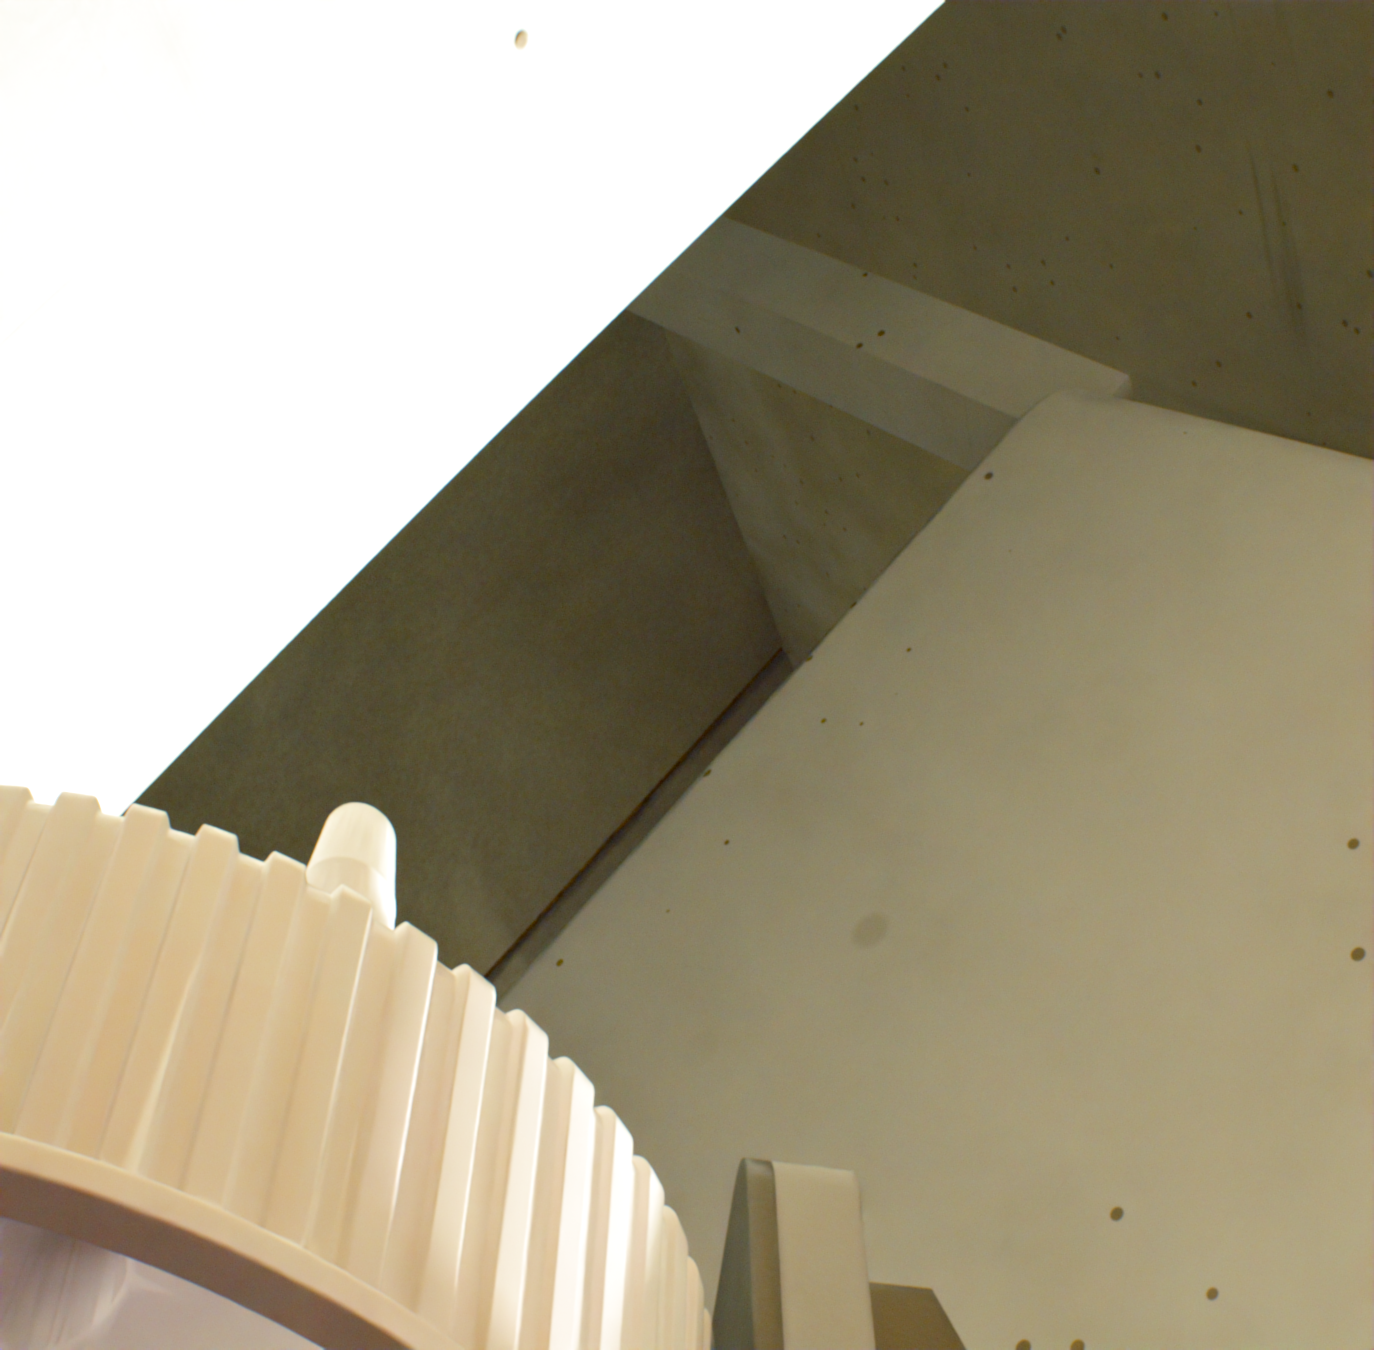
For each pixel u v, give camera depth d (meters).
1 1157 0.068
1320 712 0.437
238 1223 0.070
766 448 1.142
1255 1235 0.357
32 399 0.182
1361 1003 0.380
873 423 0.668
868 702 0.513
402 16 0.196
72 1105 0.072
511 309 0.215
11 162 0.174
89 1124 0.072
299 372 0.200
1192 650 0.470
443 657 1.124
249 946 0.080
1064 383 0.594
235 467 0.199
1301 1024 0.383
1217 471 0.510
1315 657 0.449
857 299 0.665
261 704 1.054
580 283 0.221
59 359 0.183
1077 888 0.436
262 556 0.203
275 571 0.205
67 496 0.187
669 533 1.207
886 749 0.497
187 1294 0.115
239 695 1.044
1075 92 0.732
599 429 1.150
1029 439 0.558
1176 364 0.781
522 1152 0.084
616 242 0.222
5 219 0.176
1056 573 0.513
